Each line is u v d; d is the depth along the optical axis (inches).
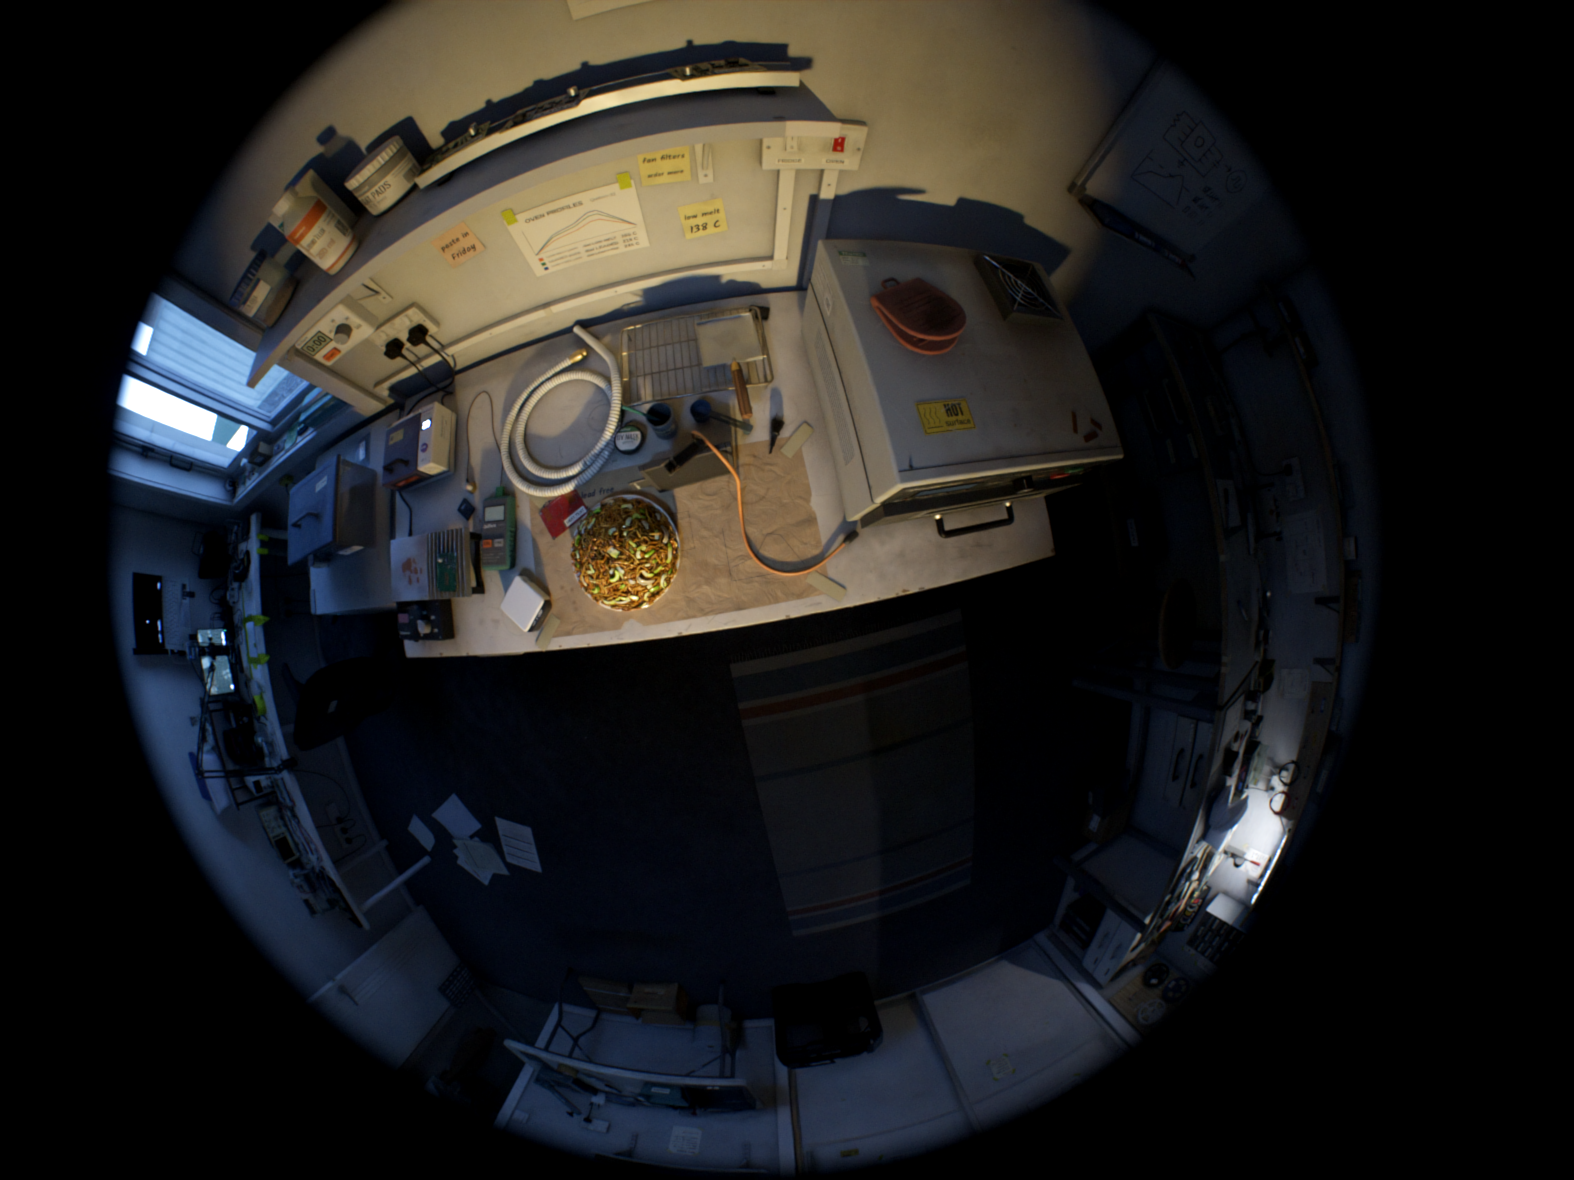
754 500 25.40
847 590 24.72
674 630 24.49
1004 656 53.44
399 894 41.84
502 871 47.93
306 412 21.54
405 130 5.99
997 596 54.66
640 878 49.04
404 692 52.84
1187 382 23.00
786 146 13.75
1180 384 23.58
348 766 48.51
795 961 45.75
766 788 51.37
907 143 13.61
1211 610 32.68
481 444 26.20
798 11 5.60
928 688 52.98
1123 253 17.99
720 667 53.90
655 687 53.56
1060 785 49.71
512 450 26.08
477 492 25.73
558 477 25.16
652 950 46.22
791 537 25.08
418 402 26.78
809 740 52.30
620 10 4.64
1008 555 24.88
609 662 54.01
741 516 24.90
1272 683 15.59
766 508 25.34
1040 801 49.48
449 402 26.78
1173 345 23.61
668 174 15.44
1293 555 14.71
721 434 26.01
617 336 27.12
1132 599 45.89
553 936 45.97
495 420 26.43
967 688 52.82
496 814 50.18
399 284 15.52
